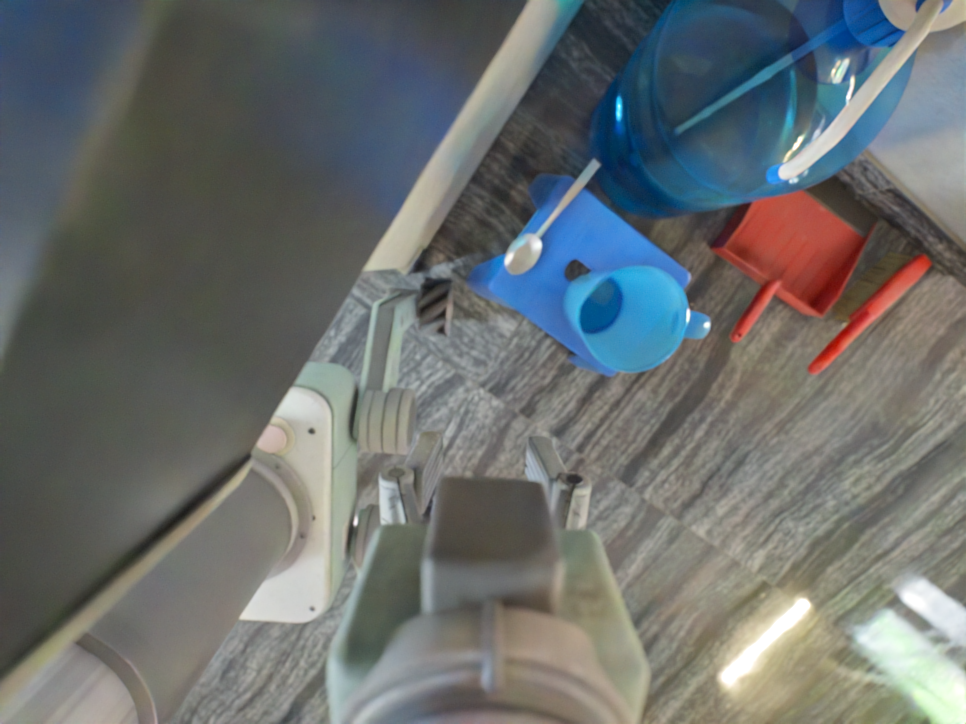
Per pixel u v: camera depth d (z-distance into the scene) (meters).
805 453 0.948
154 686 0.287
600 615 0.107
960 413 0.931
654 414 0.917
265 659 1.062
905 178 0.716
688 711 1.133
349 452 0.570
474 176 0.791
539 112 0.766
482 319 0.858
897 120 0.632
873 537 1.007
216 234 0.054
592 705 0.089
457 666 0.087
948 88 0.547
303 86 0.052
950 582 1.045
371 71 0.064
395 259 0.601
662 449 0.939
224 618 0.367
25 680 0.082
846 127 0.288
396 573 0.116
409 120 0.092
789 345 0.885
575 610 0.108
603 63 0.748
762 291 0.805
